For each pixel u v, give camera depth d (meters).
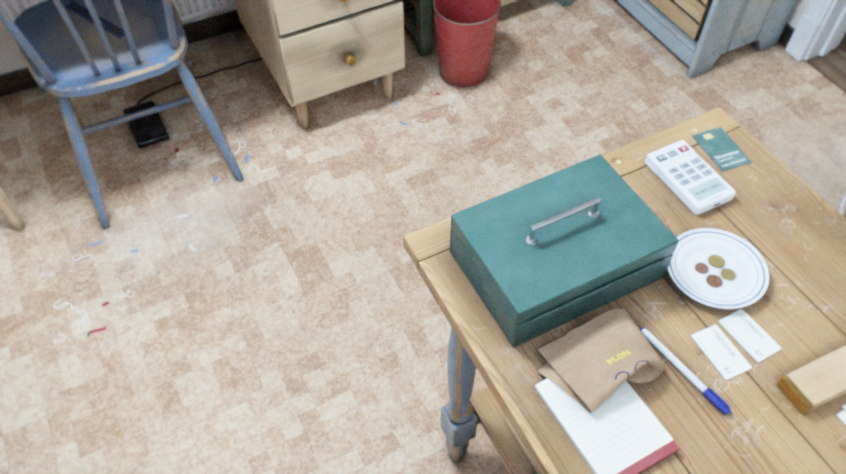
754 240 1.154
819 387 0.987
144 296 2.016
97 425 1.805
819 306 1.085
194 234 2.139
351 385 1.858
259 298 2.010
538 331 1.042
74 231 2.147
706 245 1.138
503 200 1.087
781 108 2.433
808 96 2.465
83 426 1.804
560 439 0.966
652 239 1.044
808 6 2.483
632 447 0.951
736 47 2.513
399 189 2.238
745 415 0.987
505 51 2.612
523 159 2.309
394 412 1.815
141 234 2.140
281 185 2.248
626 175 1.233
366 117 2.421
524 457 1.531
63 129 2.386
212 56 2.597
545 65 2.568
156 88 2.500
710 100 2.459
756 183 1.222
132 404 1.835
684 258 1.124
